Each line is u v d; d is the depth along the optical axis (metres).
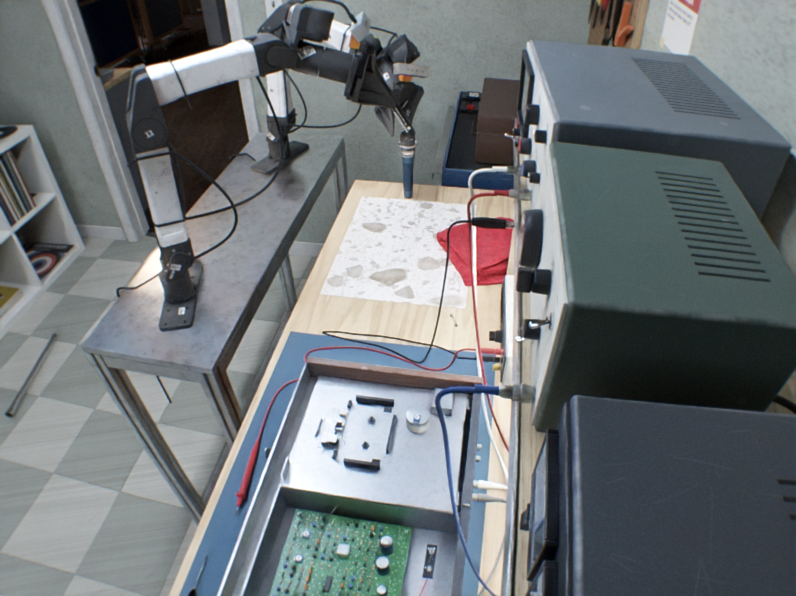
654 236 0.346
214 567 0.650
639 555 0.203
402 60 1.258
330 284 1.099
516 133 0.737
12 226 2.257
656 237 0.345
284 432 0.717
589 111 0.490
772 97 0.545
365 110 2.116
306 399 0.787
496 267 1.096
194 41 6.158
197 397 1.986
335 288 1.090
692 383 0.323
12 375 2.049
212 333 0.991
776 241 0.527
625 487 0.228
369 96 0.963
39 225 2.660
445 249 1.164
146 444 1.184
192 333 0.991
